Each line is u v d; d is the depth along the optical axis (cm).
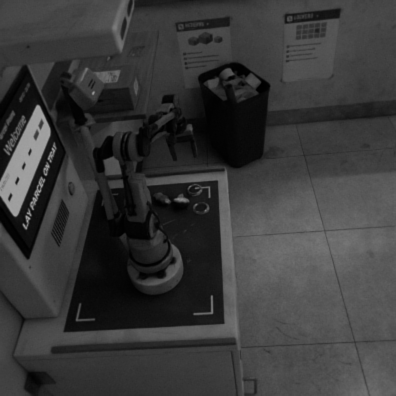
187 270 111.7
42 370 106.5
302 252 207.5
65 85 102.4
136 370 106.7
